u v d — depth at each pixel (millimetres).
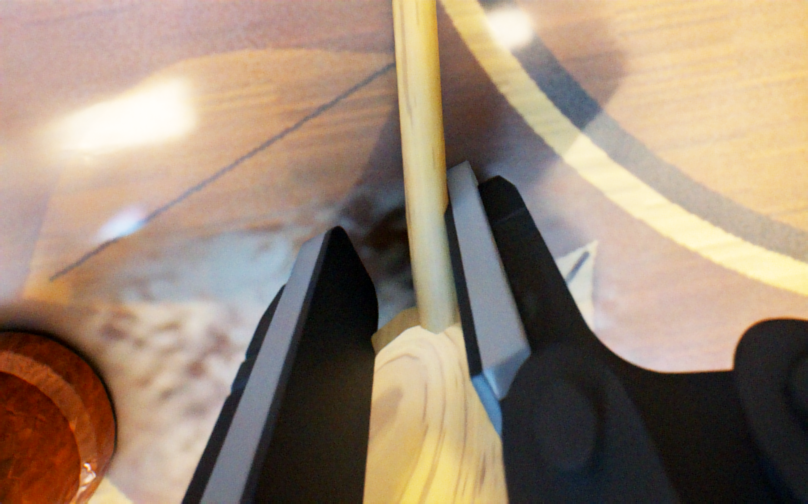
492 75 74
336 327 53
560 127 74
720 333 76
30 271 73
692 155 75
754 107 75
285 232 74
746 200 75
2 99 72
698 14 74
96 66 72
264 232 73
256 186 73
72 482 65
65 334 73
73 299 73
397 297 74
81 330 73
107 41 72
